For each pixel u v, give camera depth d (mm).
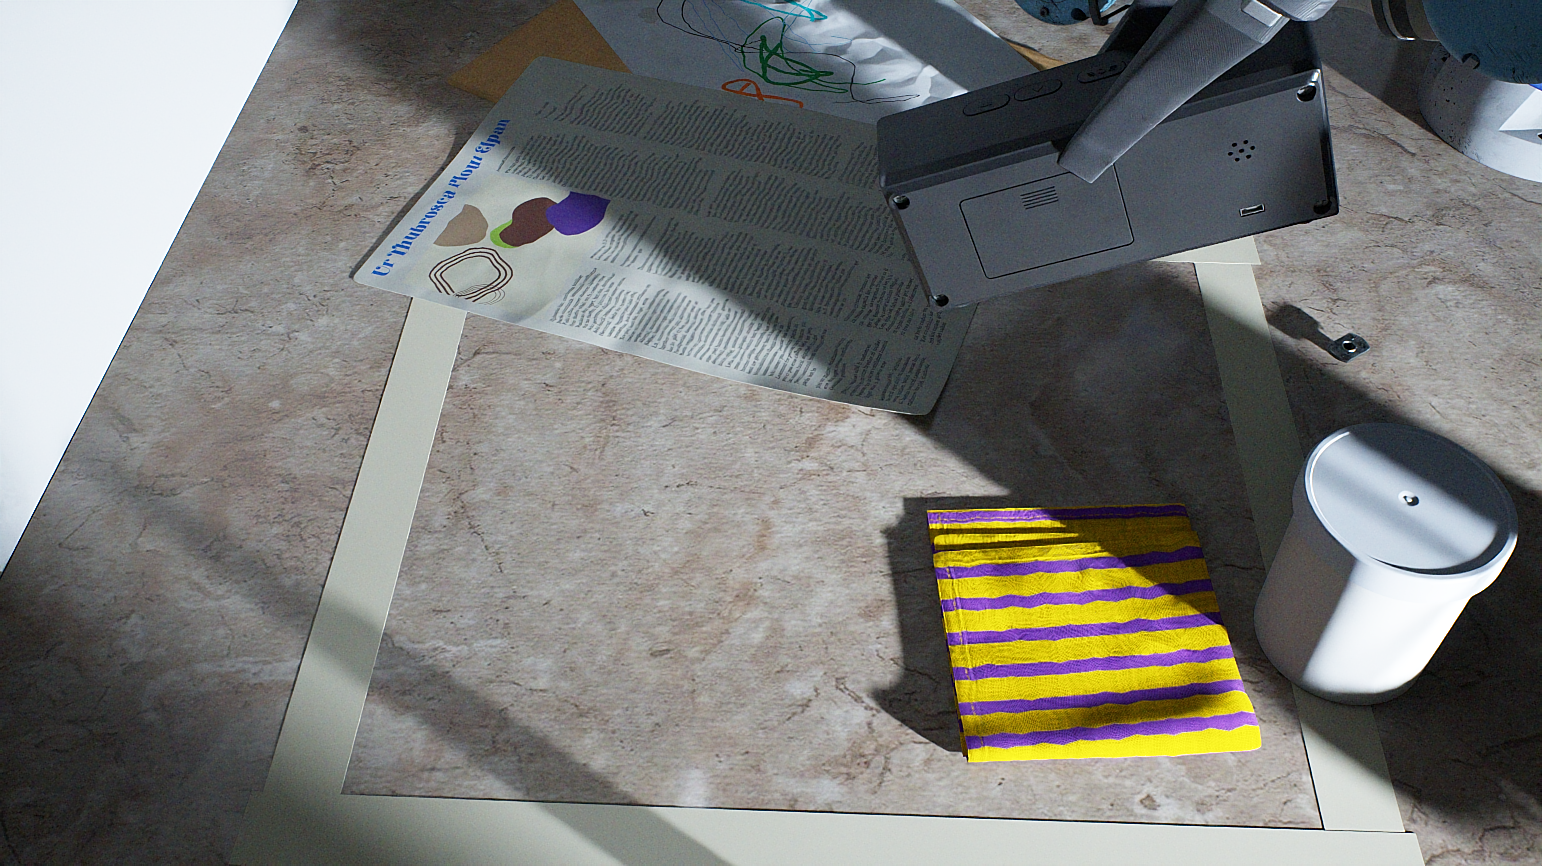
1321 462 499
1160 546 574
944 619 550
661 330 667
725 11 855
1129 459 612
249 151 767
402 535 584
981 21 855
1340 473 496
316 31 849
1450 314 675
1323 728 521
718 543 581
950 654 539
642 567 573
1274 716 525
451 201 735
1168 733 511
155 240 695
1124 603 555
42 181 591
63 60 604
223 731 522
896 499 597
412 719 525
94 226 635
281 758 514
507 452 616
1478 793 503
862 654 544
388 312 678
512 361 655
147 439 622
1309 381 645
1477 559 470
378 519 590
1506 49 605
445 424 628
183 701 530
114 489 602
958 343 661
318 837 492
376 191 742
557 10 857
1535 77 603
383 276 695
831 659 543
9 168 566
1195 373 648
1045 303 681
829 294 682
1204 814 498
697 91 794
